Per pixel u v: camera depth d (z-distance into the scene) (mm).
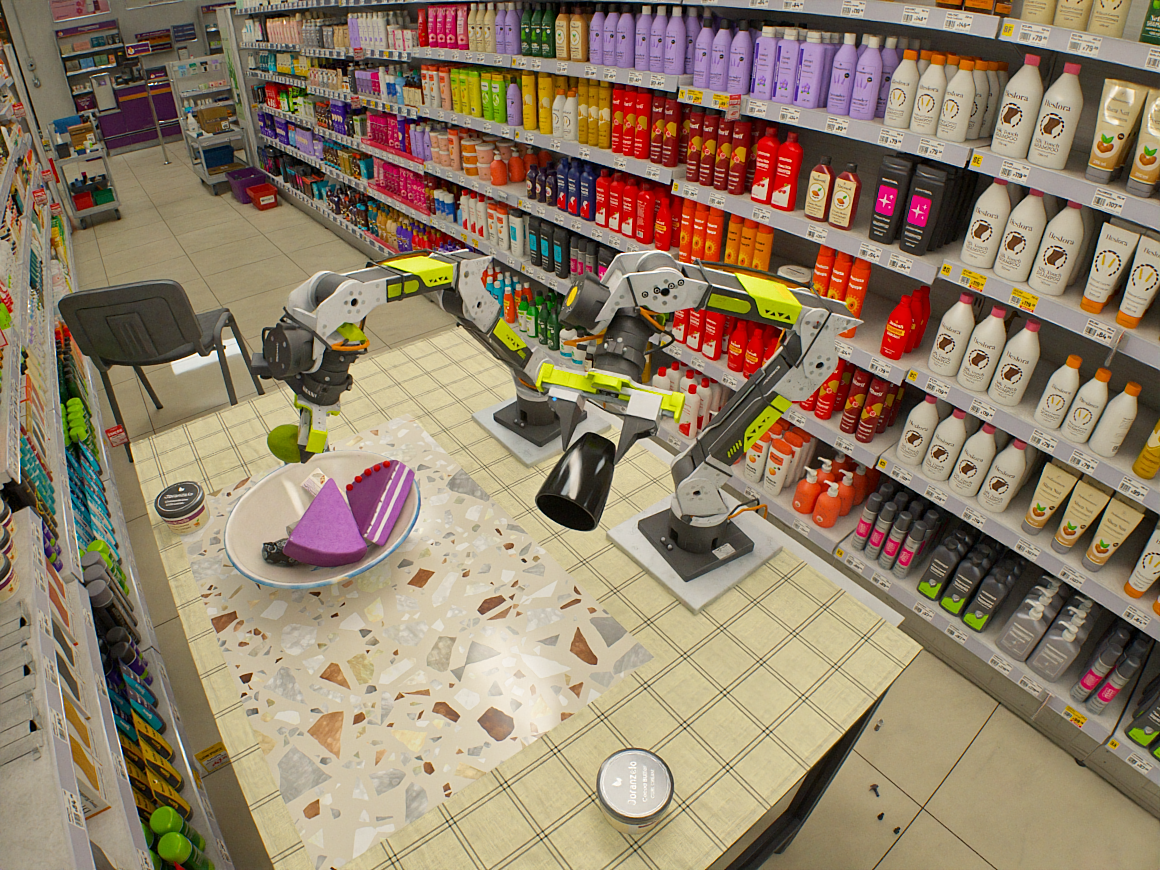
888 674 872
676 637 938
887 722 1644
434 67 2928
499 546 1089
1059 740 1518
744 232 1895
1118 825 1337
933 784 1492
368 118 3803
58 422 1947
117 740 1130
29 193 3335
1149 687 1413
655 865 682
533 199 2712
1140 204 1039
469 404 1434
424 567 1052
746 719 828
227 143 7473
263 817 720
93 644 1293
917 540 1710
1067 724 1485
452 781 765
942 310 1849
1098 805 1387
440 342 1666
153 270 4367
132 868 909
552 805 742
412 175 3630
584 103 2231
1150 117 989
